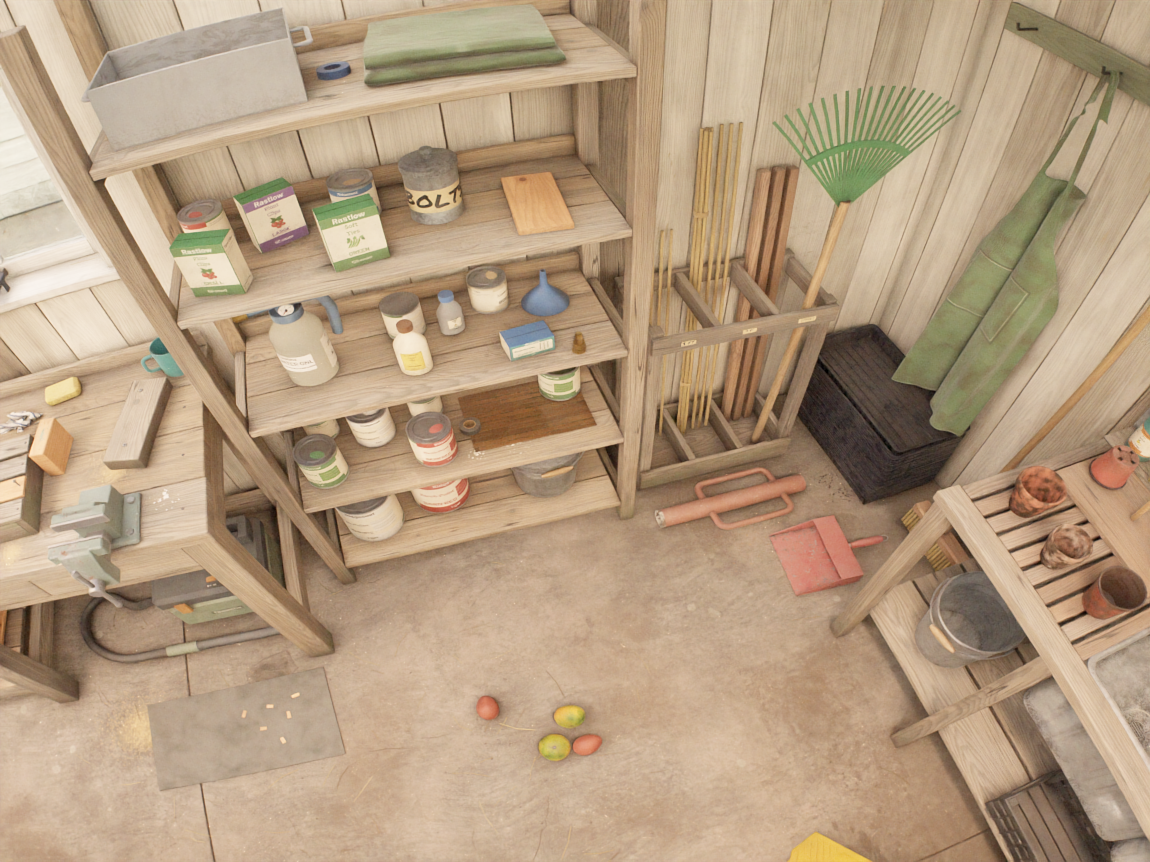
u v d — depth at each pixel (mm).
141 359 1634
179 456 1441
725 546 2243
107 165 914
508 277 1779
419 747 1844
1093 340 1548
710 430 2497
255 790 1747
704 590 2145
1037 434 1695
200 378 1319
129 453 1402
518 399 2009
